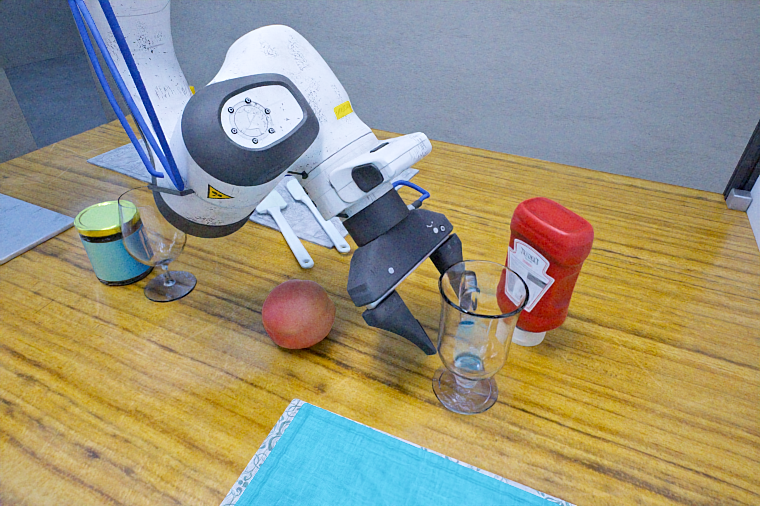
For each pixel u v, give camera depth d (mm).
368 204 443
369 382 504
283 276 648
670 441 453
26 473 418
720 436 458
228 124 358
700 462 436
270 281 639
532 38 1475
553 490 412
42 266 659
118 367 516
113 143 1006
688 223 776
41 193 826
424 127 1794
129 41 439
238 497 402
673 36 1319
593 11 1370
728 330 576
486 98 1635
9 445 440
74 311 586
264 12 1836
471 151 999
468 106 1677
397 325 441
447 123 1745
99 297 608
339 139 425
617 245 721
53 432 451
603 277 657
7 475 416
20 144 2242
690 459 438
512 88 1580
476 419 469
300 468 423
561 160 1634
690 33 1299
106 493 405
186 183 394
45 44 4368
